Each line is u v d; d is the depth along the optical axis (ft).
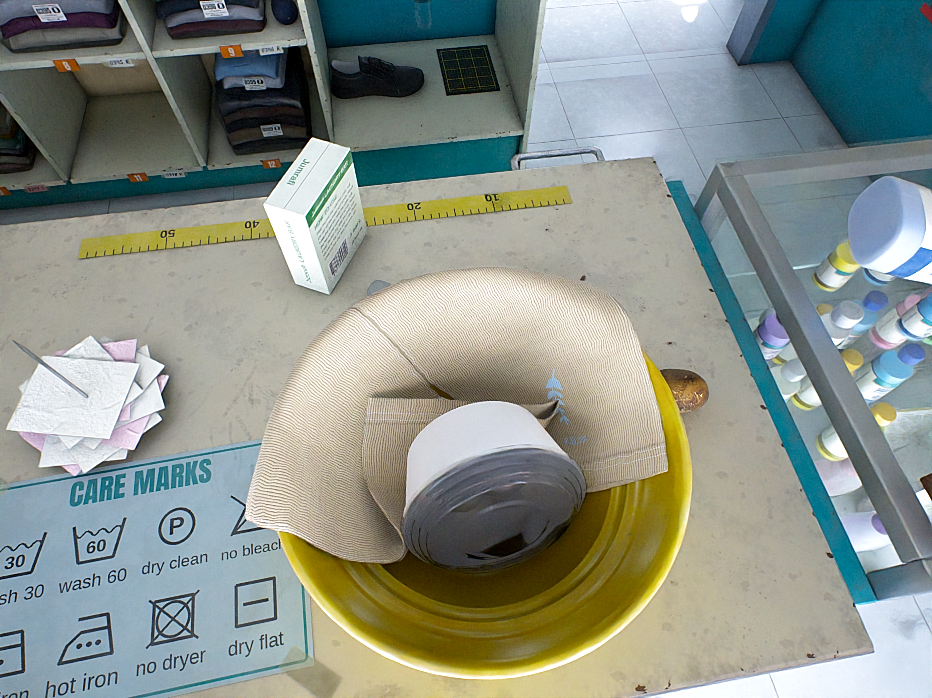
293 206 1.831
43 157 6.072
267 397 1.982
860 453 1.789
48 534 1.748
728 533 1.783
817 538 1.779
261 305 2.163
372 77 5.978
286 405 1.493
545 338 1.718
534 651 1.266
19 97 5.283
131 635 1.619
